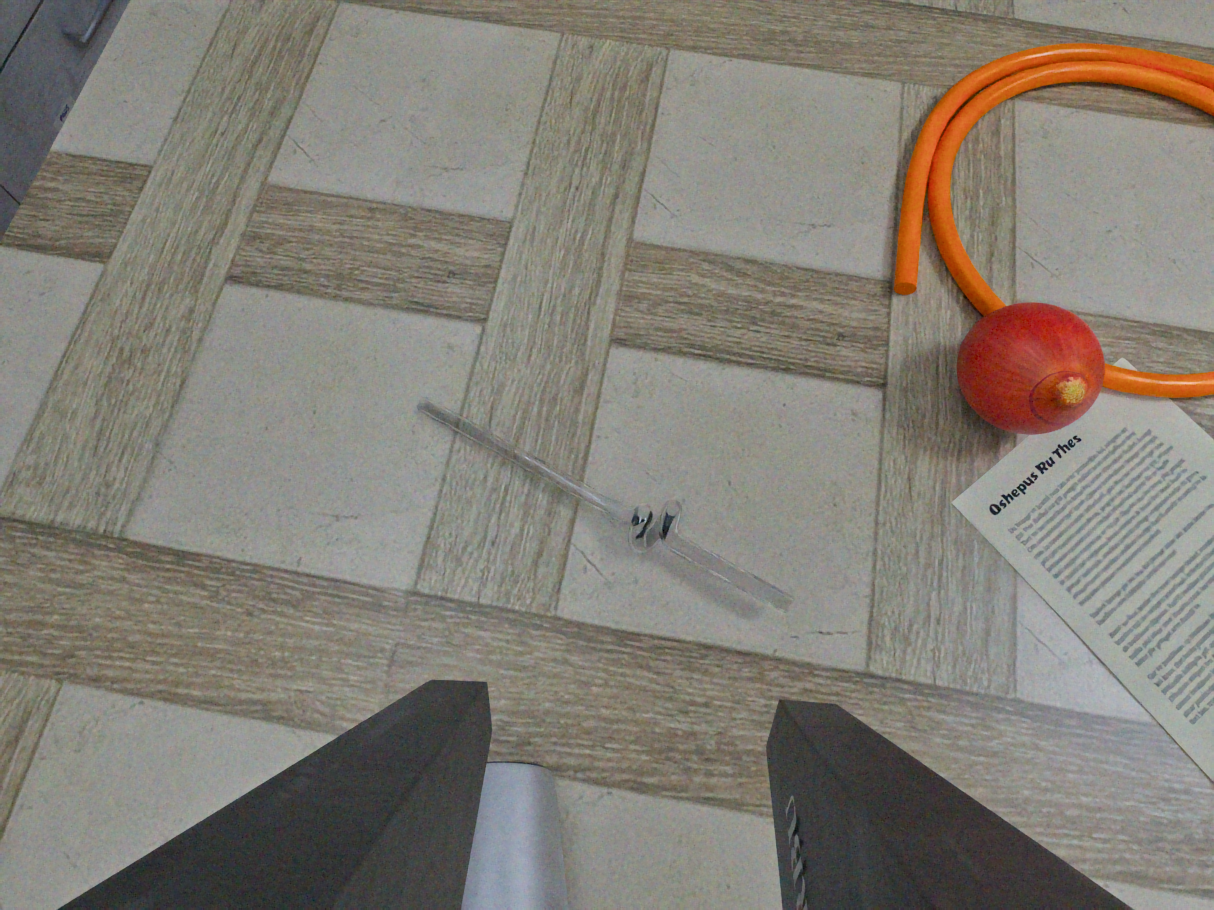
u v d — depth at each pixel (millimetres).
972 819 61
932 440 471
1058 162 545
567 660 424
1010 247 520
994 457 468
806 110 558
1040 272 514
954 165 543
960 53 579
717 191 532
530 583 438
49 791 397
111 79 559
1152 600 439
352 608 432
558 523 450
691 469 463
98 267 505
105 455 461
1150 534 452
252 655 422
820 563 444
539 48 575
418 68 567
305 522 448
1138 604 438
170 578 436
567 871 388
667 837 394
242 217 520
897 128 553
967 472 464
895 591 439
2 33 1117
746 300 503
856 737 81
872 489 460
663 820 397
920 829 59
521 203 527
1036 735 413
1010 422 434
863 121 555
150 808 395
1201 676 425
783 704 92
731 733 412
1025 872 53
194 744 406
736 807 399
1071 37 586
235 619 429
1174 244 523
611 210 526
